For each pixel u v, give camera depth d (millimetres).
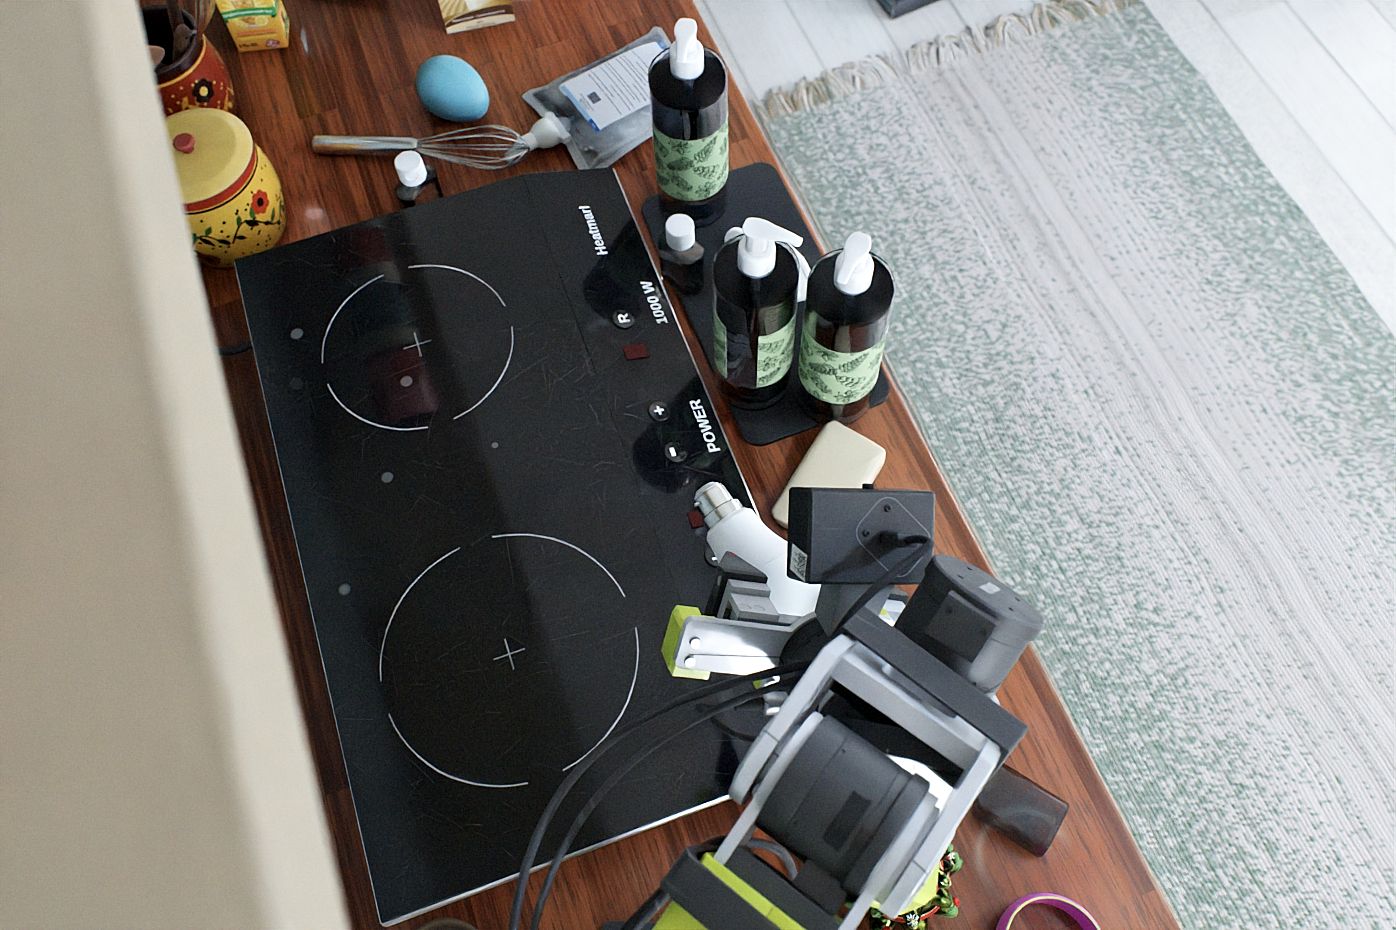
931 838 455
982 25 2439
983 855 870
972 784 461
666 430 975
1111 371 2062
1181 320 2103
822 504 574
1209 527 1929
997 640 517
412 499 940
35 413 196
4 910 162
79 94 228
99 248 211
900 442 1021
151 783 169
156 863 164
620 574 907
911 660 503
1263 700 1802
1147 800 1742
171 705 174
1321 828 1717
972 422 2028
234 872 163
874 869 453
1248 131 2295
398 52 1241
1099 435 2009
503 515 932
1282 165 2256
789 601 689
